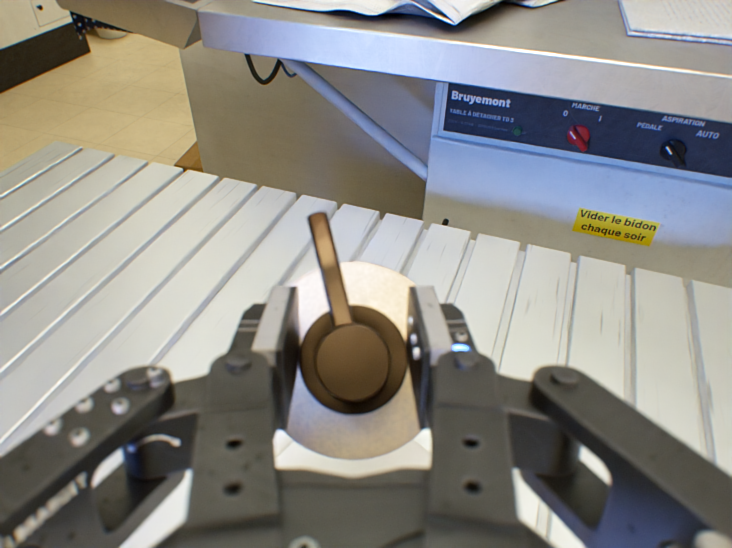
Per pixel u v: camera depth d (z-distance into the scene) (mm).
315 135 1556
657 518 83
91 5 949
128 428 96
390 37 704
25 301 568
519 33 708
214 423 87
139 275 590
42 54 2968
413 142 1465
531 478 111
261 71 1488
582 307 561
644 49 666
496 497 73
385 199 1612
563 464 108
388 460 362
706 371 499
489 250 631
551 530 387
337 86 1439
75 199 702
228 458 79
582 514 101
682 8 774
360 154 1545
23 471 84
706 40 684
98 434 91
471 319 546
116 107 2687
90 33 3542
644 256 949
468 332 134
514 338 527
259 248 629
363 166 1566
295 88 1484
